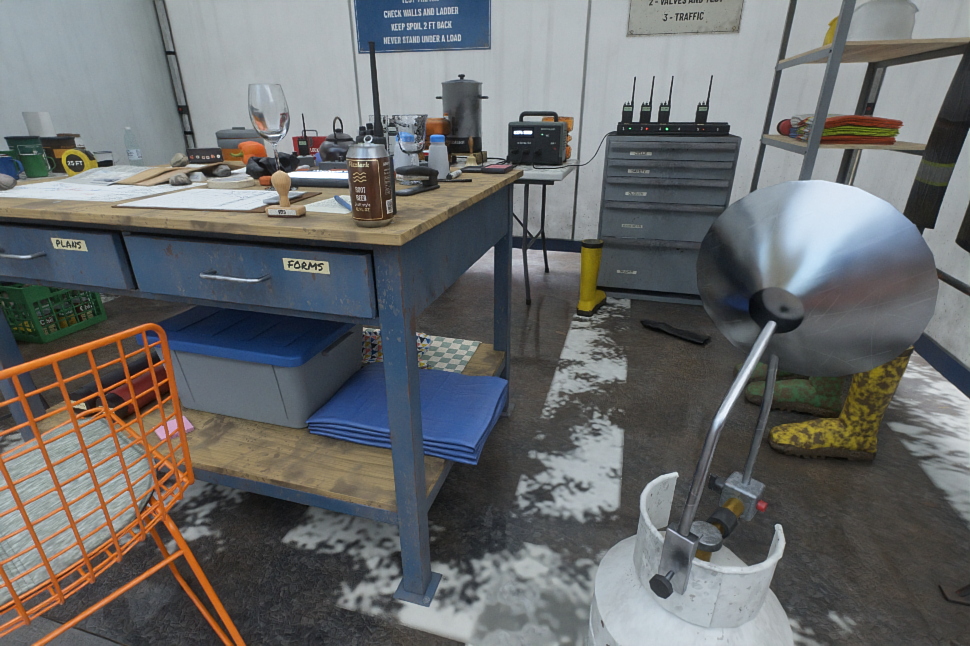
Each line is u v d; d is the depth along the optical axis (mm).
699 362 2218
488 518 1375
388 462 1196
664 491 857
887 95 2538
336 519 1371
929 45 1856
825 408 1803
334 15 3294
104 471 828
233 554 1265
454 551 1273
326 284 866
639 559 793
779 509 1405
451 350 1740
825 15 2610
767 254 678
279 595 1158
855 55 2205
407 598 1144
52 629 1083
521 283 3223
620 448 1656
